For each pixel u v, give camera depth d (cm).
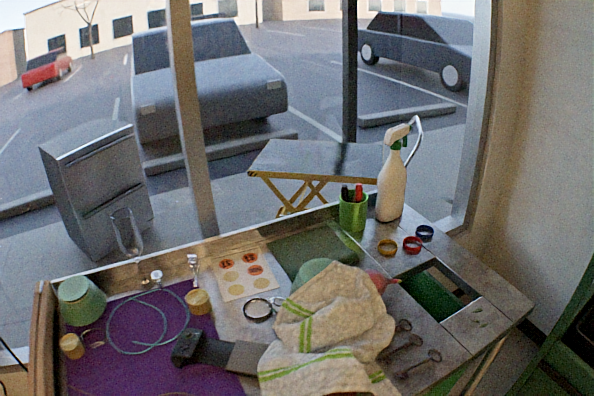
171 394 57.4
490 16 113.2
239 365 63.5
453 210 164.5
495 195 160.2
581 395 60.6
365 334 69.5
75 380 55.7
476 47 125.4
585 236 119.3
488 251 178.7
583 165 115.0
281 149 217.9
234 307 79.3
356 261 92.8
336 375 50.6
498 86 127.4
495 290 79.4
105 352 64.2
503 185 160.3
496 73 125.9
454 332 69.9
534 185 142.5
